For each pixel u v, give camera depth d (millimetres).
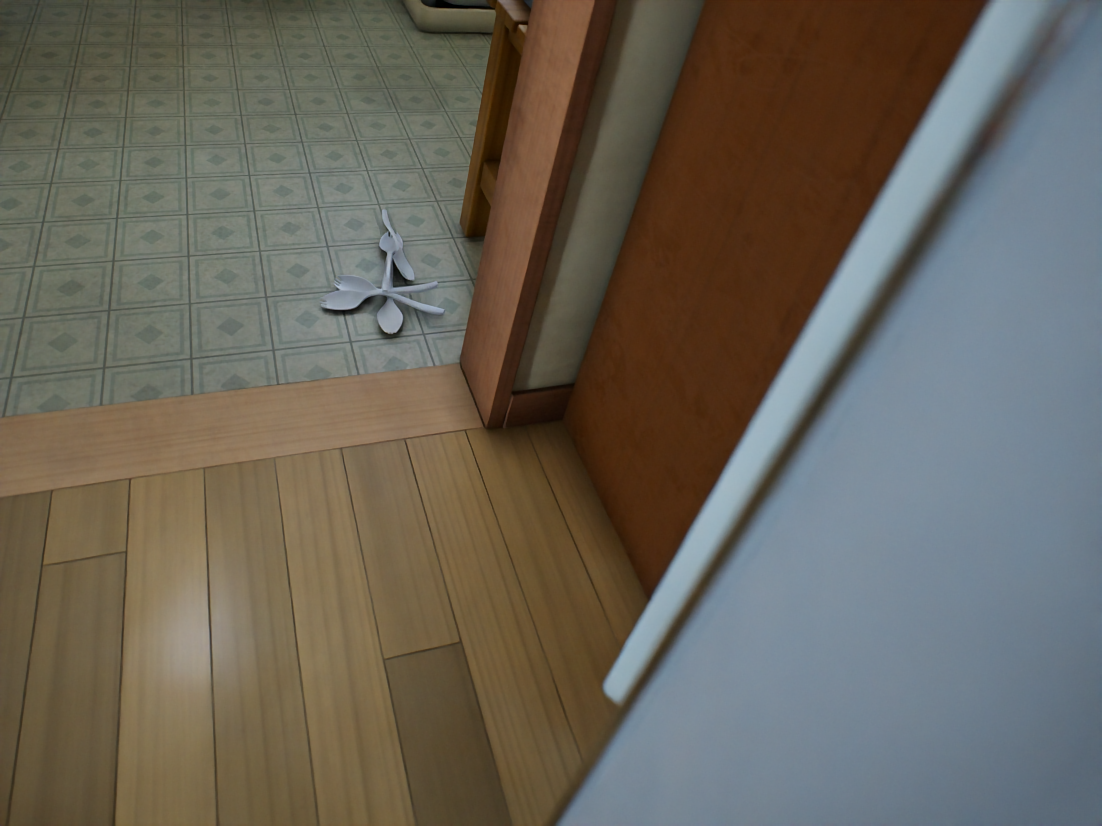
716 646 198
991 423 110
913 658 113
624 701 257
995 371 113
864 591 132
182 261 1094
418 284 1122
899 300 146
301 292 1076
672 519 730
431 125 1497
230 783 614
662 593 376
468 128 1507
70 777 604
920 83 450
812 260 539
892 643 119
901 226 240
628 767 248
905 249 142
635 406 782
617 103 686
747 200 600
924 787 102
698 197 660
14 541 746
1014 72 121
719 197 633
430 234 1220
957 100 215
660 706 232
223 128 1389
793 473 175
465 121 1528
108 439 849
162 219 1163
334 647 707
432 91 1611
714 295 647
